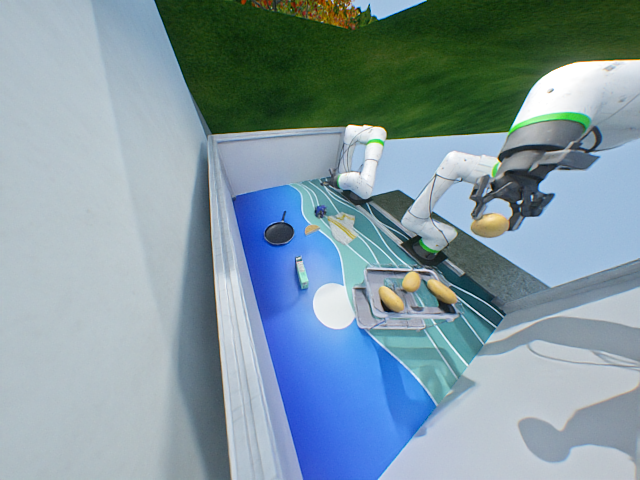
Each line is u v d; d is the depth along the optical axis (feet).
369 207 4.797
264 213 4.320
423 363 2.090
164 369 0.816
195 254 1.652
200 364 1.141
